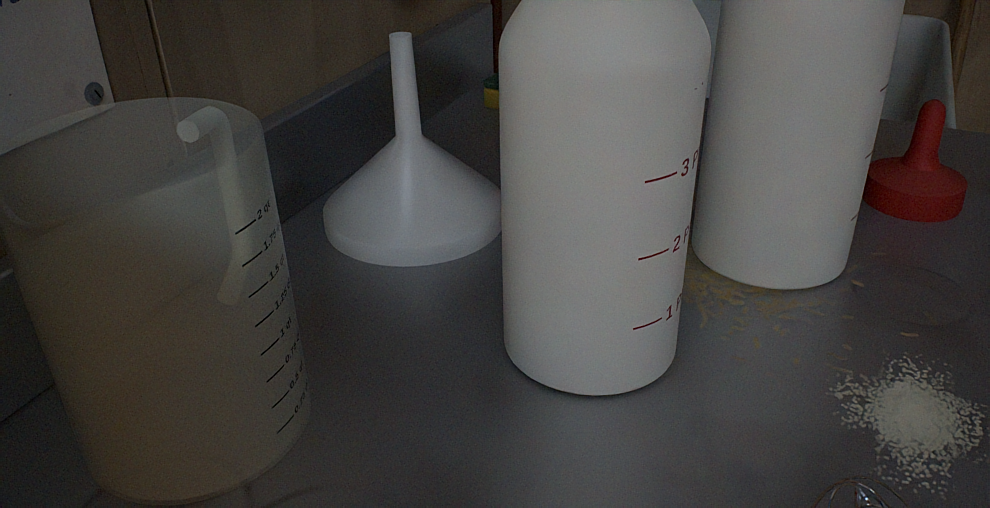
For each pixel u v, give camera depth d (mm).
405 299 605
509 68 429
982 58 1783
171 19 591
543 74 409
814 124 531
